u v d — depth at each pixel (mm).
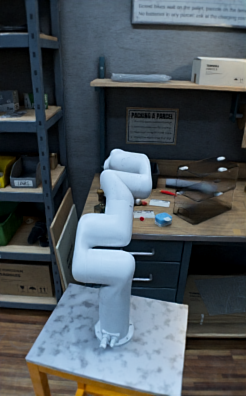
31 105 1659
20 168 1729
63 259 1676
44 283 1918
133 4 1515
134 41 1615
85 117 1818
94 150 1912
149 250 1405
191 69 1670
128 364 836
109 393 1397
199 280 2025
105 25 1582
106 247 1406
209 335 1703
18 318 1970
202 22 1545
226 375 1621
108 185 903
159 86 1460
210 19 1536
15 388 1530
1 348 1752
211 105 1758
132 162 1038
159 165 1922
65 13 1559
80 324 964
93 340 908
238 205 1587
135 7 1525
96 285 1525
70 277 1796
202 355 1742
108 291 819
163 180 1880
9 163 1642
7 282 1934
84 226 830
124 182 956
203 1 1498
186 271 1461
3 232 1732
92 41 1621
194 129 1828
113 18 1565
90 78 1713
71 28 1593
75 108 1795
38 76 1288
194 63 1565
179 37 1596
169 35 1594
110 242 836
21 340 1812
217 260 2275
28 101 1660
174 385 779
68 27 1591
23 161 1749
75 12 1556
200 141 1860
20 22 1584
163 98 1751
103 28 1589
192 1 1501
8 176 1638
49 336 916
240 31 1567
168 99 1752
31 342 1802
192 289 1945
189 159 1917
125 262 786
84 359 847
